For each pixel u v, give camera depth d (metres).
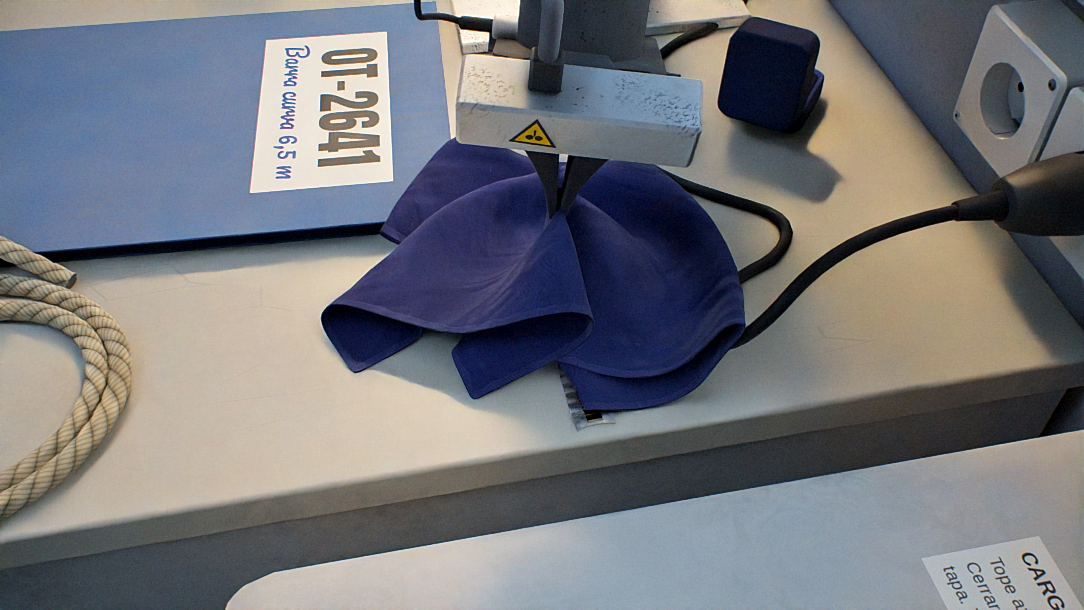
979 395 0.535
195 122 0.654
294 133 0.645
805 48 0.604
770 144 0.660
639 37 0.441
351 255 0.589
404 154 0.630
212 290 0.569
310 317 0.555
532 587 0.388
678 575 0.391
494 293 0.521
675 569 0.393
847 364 0.530
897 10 0.709
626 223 0.592
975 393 0.533
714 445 0.519
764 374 0.525
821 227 0.604
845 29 0.756
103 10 0.779
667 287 0.557
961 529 0.404
